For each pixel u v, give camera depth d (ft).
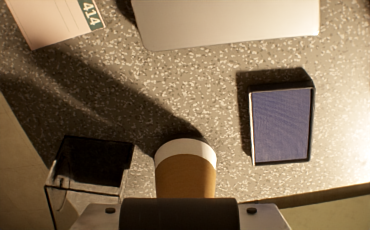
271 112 1.266
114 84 1.269
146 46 1.105
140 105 1.315
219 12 1.031
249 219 0.700
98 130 1.393
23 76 1.265
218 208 0.630
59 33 1.154
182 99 1.292
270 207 0.762
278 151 1.368
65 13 1.112
